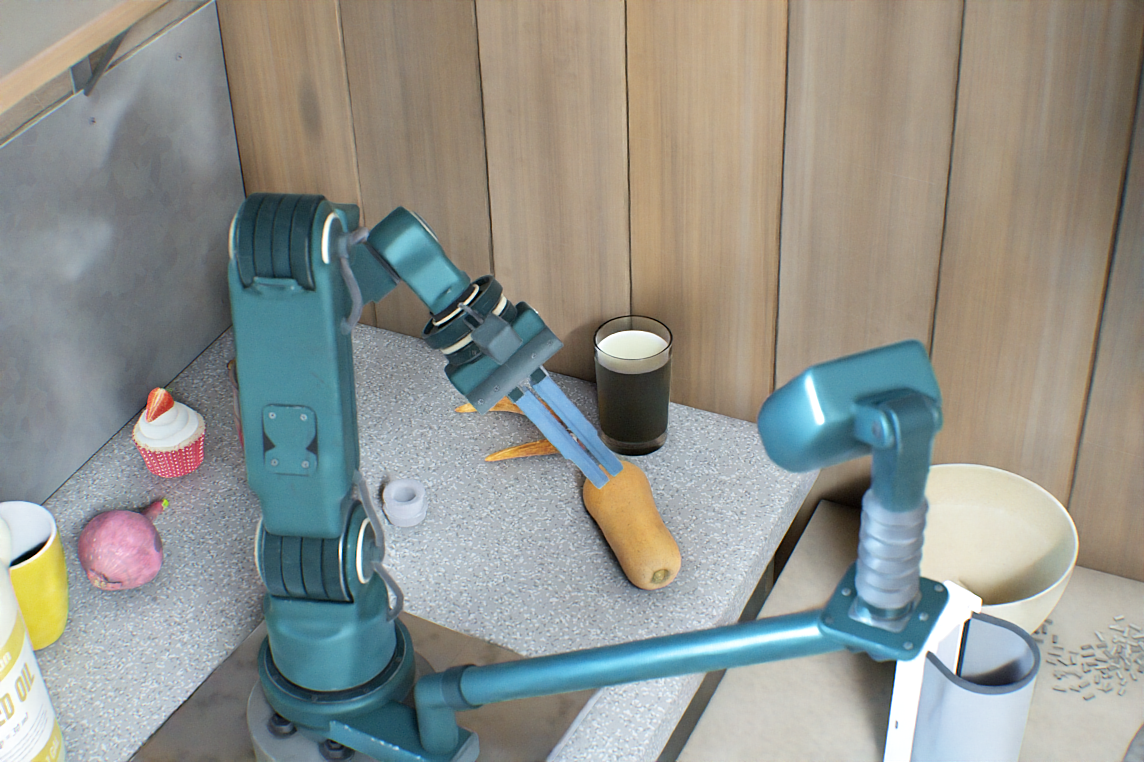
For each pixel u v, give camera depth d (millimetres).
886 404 852
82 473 1574
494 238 1620
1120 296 1366
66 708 1331
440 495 1537
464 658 1357
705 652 998
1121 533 1499
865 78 1356
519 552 1473
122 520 1410
